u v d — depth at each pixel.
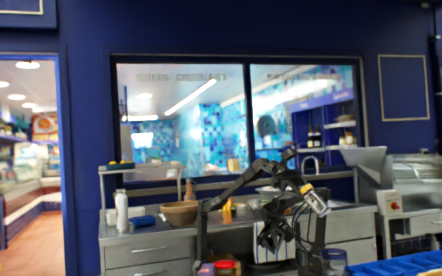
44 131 9.446
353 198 3.400
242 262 2.818
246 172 1.448
